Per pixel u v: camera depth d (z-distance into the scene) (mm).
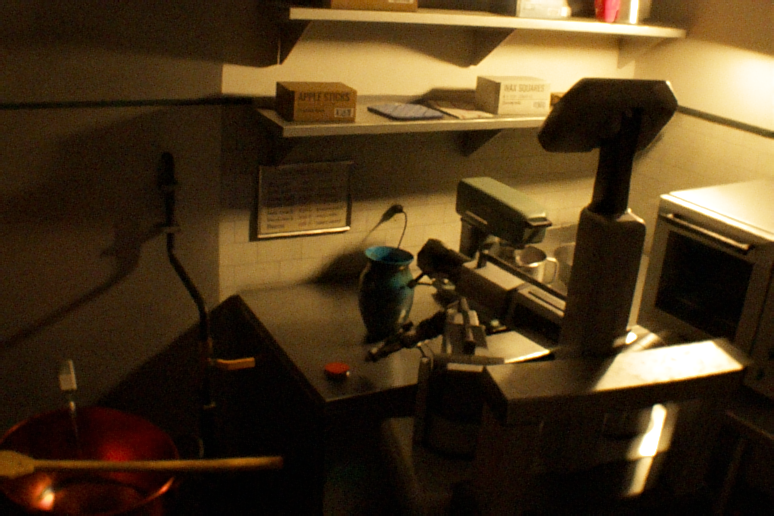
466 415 1269
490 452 1101
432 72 2586
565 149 1209
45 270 2078
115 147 2119
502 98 2491
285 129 2081
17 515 1479
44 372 2127
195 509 1807
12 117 1949
